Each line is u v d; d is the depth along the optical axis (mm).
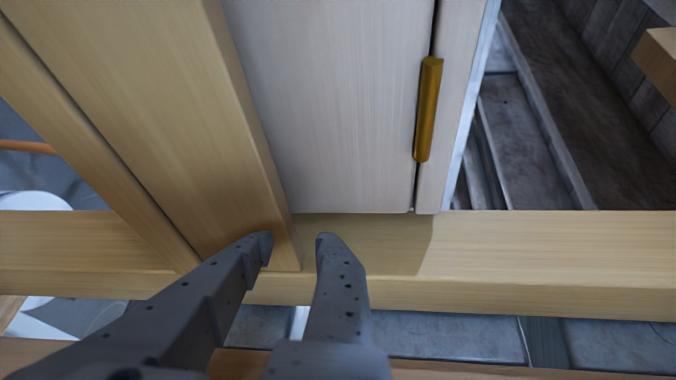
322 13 97
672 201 896
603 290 147
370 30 99
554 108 1156
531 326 212
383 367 52
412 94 114
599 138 1052
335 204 164
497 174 1775
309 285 169
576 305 161
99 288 195
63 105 94
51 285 198
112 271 176
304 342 58
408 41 101
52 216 204
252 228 137
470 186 2126
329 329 74
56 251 187
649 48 261
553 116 1133
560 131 1087
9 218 207
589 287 146
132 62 84
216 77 85
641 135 1040
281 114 125
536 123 1755
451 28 97
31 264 184
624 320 176
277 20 99
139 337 72
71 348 68
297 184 155
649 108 1039
